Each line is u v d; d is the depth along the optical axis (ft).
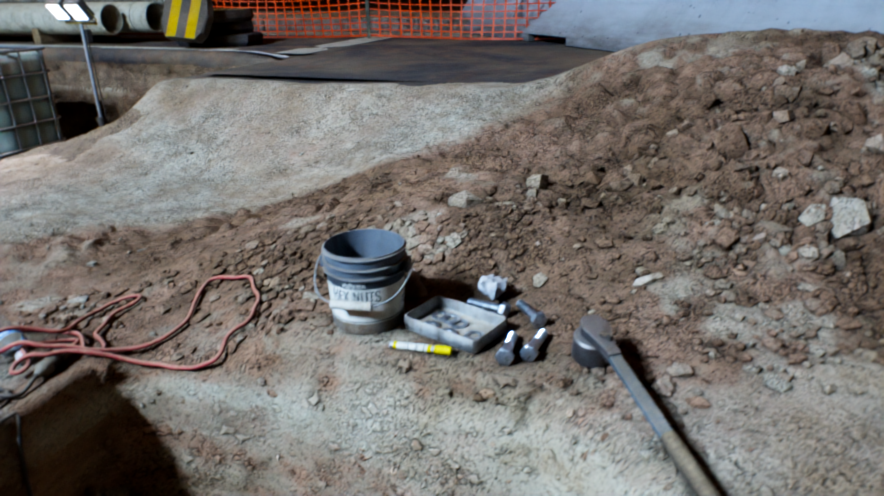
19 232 7.430
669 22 14.248
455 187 7.176
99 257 7.171
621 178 6.694
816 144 5.999
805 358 4.280
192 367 5.112
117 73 18.790
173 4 17.982
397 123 10.242
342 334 4.786
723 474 3.377
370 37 20.702
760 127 6.321
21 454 4.521
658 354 4.403
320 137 10.568
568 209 6.457
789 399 3.963
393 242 5.003
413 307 5.178
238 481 5.395
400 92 10.927
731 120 6.611
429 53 15.373
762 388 4.081
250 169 10.159
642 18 15.001
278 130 10.849
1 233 7.375
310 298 5.368
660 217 5.953
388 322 4.789
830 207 5.377
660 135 7.157
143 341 5.418
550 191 6.690
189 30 17.690
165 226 8.061
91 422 5.081
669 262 5.380
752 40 8.436
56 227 7.594
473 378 4.309
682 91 7.550
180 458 5.492
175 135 11.256
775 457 3.487
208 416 5.240
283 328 4.926
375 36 20.711
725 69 7.517
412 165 8.321
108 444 5.312
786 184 5.791
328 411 4.908
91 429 5.101
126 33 24.180
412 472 4.703
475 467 4.416
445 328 4.797
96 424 5.133
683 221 5.791
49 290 6.429
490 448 4.322
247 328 5.276
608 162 7.209
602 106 8.585
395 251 4.621
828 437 3.631
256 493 5.408
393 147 9.519
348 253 5.065
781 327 4.618
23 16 20.527
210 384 5.150
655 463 3.489
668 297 5.002
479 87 10.648
